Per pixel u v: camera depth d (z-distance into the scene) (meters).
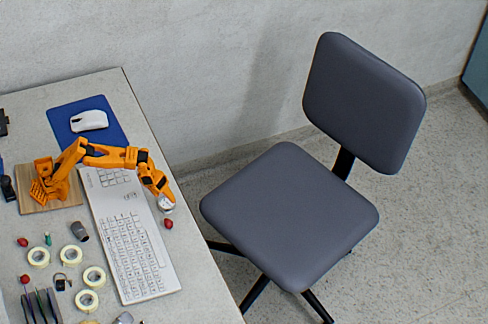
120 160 1.665
